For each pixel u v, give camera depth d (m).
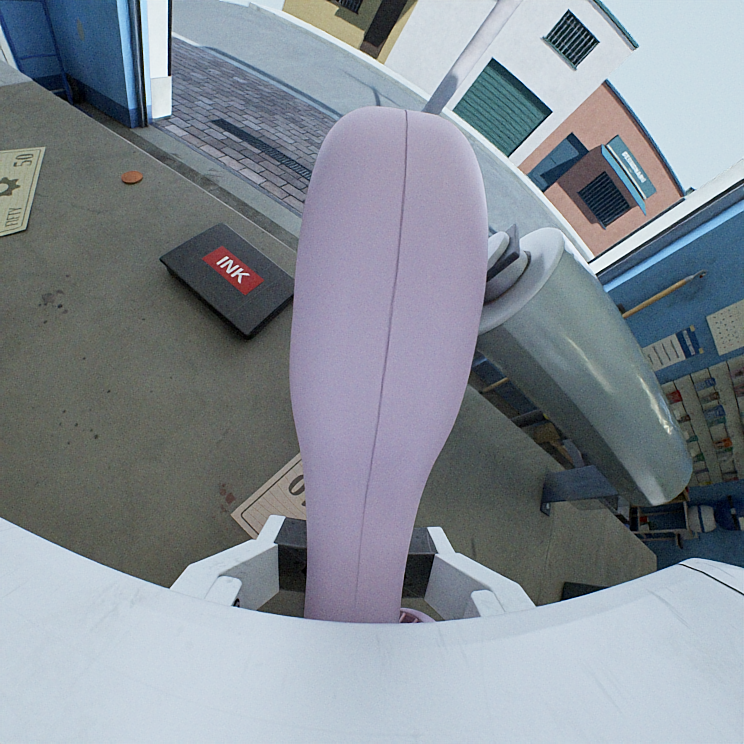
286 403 0.194
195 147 1.378
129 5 0.621
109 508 0.113
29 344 0.112
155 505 0.128
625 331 0.113
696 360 0.929
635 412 0.121
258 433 0.177
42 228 0.133
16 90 0.137
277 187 1.575
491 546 0.229
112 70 0.863
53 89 0.898
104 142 0.182
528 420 1.017
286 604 0.139
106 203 0.168
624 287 0.927
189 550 0.127
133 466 0.129
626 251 0.967
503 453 0.283
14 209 0.121
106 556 0.102
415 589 0.067
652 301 0.848
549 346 0.113
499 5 1.096
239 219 0.232
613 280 0.976
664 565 1.666
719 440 1.085
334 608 0.053
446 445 0.249
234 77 2.001
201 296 0.173
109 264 0.157
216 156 1.433
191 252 0.180
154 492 0.130
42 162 0.142
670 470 0.138
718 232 0.571
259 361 0.195
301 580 0.065
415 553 0.067
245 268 0.198
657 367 1.081
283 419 0.189
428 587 0.066
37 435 0.102
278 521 0.075
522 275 0.118
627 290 0.928
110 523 0.110
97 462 0.118
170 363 0.162
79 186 0.157
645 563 0.410
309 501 0.059
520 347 0.120
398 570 0.058
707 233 0.597
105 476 0.118
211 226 0.215
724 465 1.199
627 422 0.124
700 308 0.778
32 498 0.090
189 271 0.174
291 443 0.185
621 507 0.790
